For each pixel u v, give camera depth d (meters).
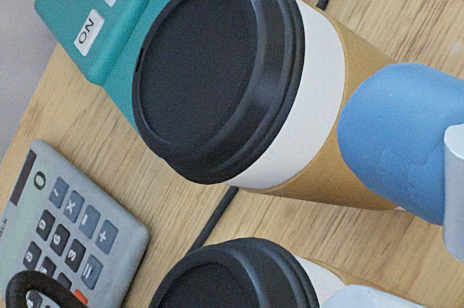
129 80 0.472
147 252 0.477
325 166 0.304
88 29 0.495
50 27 0.533
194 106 0.298
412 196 0.139
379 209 0.347
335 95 0.296
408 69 0.146
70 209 0.512
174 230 0.466
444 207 0.135
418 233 0.357
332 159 0.304
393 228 0.367
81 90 0.562
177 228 0.464
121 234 0.476
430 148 0.135
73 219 0.509
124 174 0.509
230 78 0.289
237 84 0.286
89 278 0.484
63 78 0.581
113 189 0.513
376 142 0.142
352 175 0.314
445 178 0.133
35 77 0.647
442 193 0.134
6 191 0.601
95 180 0.528
